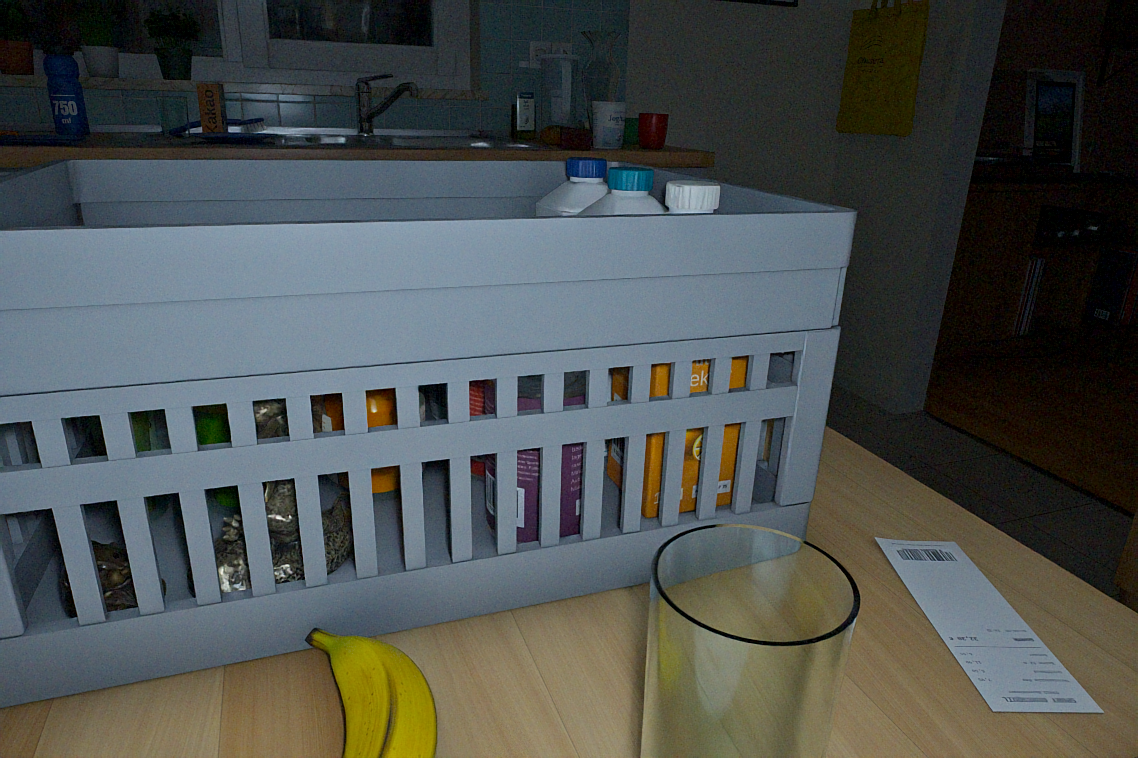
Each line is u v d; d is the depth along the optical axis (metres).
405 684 0.345
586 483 0.439
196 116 2.136
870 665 0.416
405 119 2.333
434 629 0.433
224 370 0.350
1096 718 0.384
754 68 2.684
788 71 2.734
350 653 0.373
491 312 0.384
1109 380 3.181
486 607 0.443
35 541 0.441
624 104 2.033
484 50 2.347
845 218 0.436
